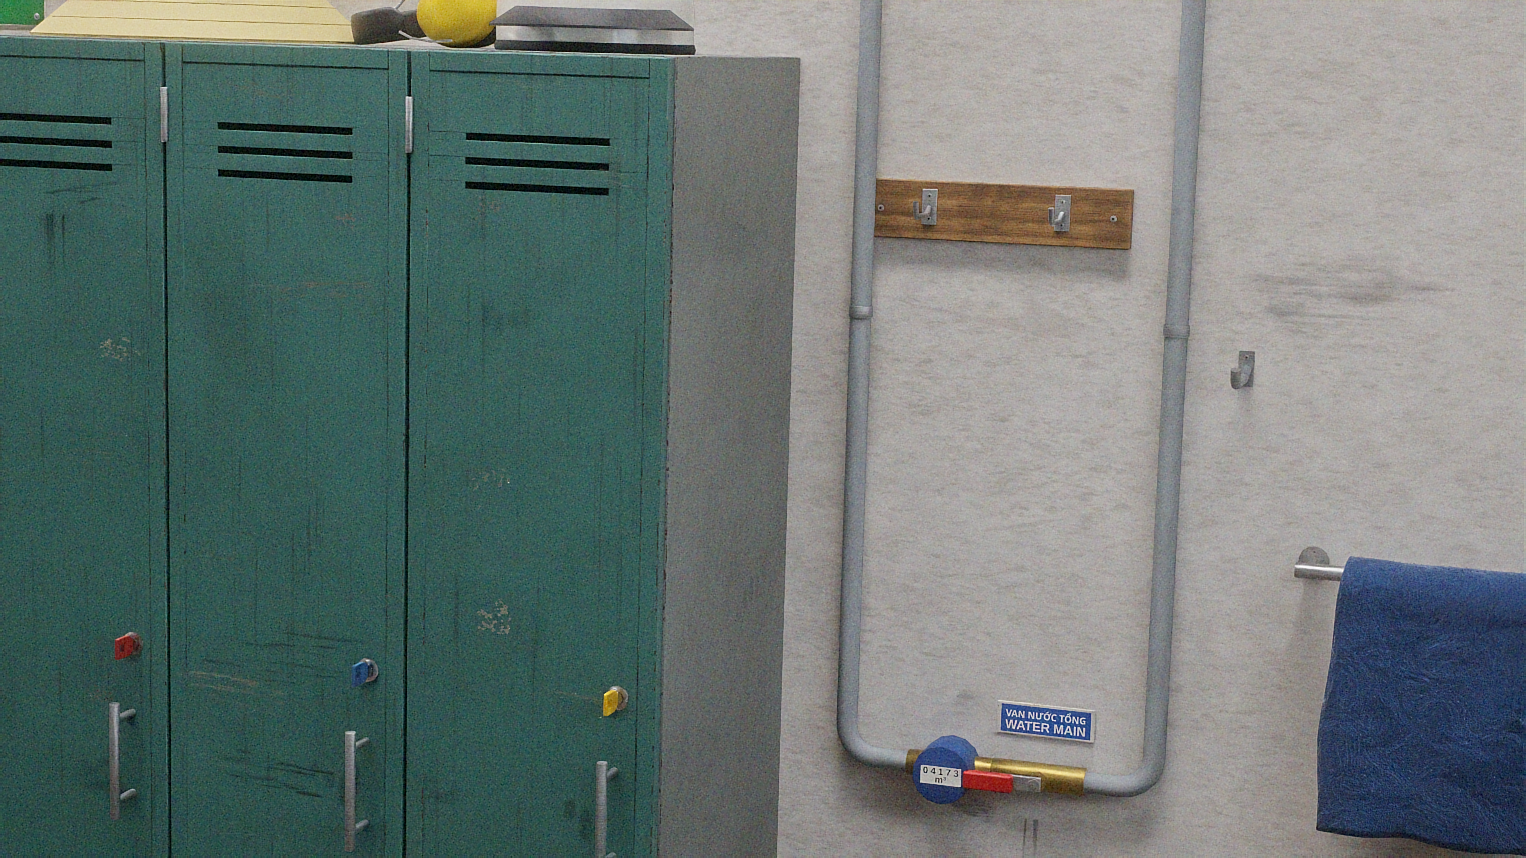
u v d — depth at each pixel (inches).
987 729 122.25
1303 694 117.20
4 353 116.09
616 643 108.40
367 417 110.69
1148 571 118.71
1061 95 116.98
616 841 109.67
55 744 118.09
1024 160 117.93
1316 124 113.55
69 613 116.88
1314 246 114.30
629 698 108.56
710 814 116.15
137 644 115.81
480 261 107.99
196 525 114.13
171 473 114.13
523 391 108.18
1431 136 112.07
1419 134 112.22
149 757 116.57
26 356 115.74
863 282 119.98
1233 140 114.80
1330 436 115.22
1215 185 115.32
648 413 106.46
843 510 122.28
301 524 112.44
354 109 108.88
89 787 117.82
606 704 107.41
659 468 106.66
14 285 115.43
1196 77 113.85
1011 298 119.01
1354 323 114.21
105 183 113.22
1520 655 110.69
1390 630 112.26
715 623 114.81
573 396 107.48
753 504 118.79
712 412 112.27
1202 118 115.10
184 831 116.47
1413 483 114.34
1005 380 119.64
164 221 112.64
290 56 109.45
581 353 107.09
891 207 119.59
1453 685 111.36
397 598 111.39
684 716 111.72
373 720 112.63
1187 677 118.81
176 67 111.27
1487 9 110.62
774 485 121.66
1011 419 119.80
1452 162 111.94
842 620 122.64
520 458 108.64
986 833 122.99
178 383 113.39
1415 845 116.53
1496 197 111.56
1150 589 118.80
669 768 110.35
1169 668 118.24
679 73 105.16
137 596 115.61
